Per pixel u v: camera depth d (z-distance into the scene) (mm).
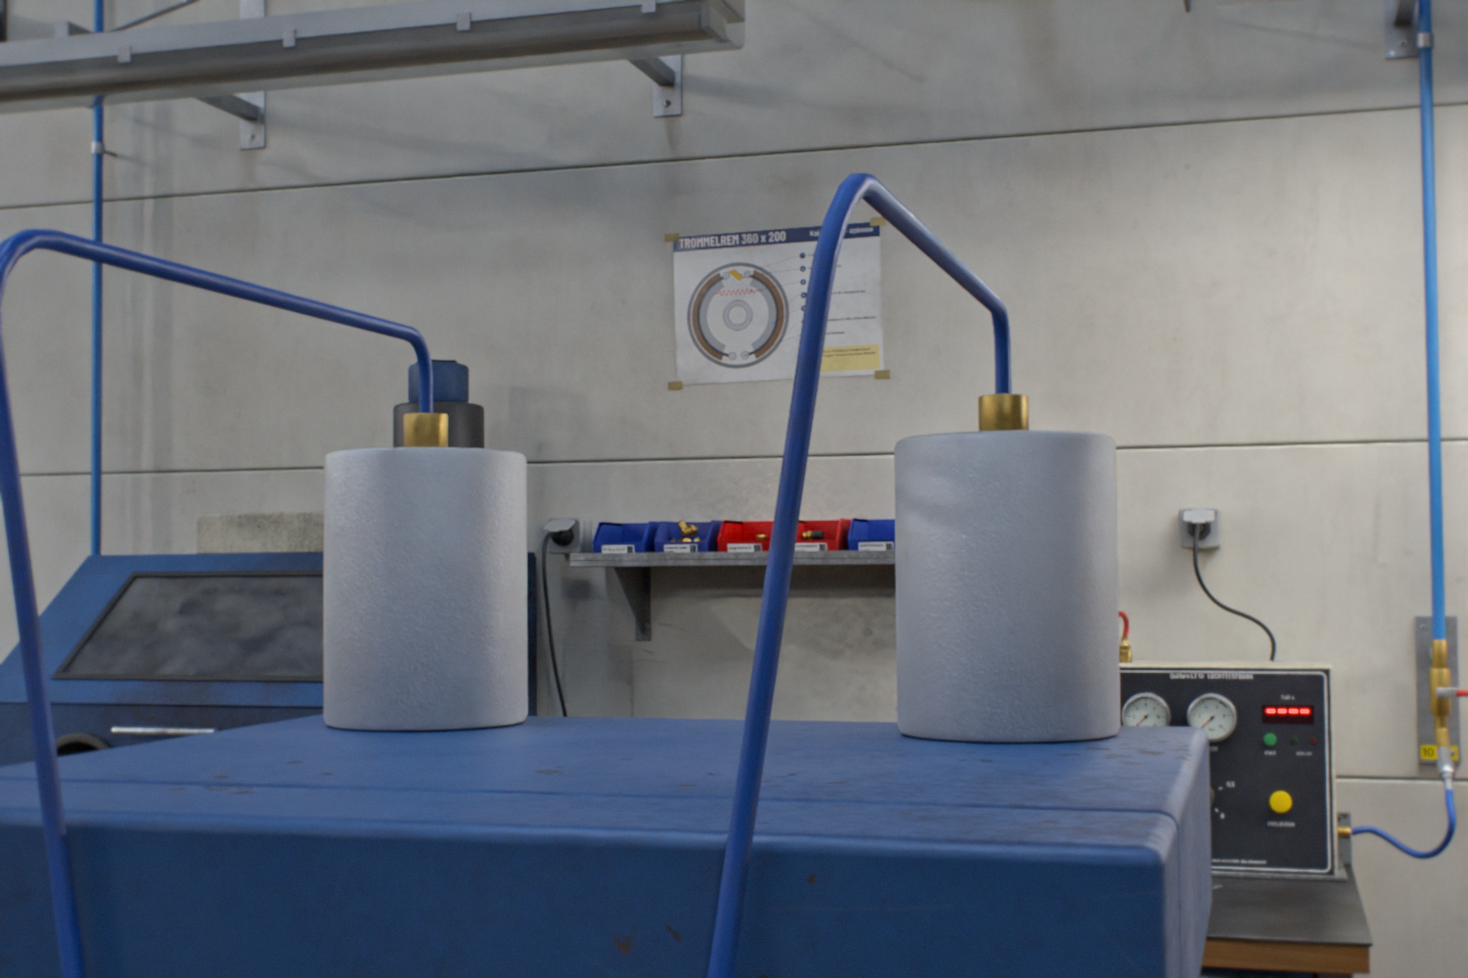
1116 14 3481
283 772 736
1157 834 555
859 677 3573
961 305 3543
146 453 4029
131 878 617
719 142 3691
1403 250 3324
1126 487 3445
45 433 4103
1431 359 3238
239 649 3909
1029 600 826
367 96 3912
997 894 537
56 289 4108
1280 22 3398
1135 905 526
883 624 3563
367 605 915
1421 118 3262
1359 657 3320
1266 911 2859
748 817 545
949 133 3562
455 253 3842
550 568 3758
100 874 620
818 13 3643
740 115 3680
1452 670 3265
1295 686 3158
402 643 909
